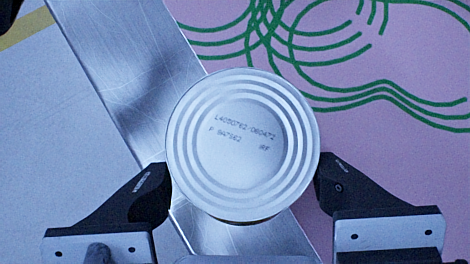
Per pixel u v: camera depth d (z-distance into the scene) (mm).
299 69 405
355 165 395
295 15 412
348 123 400
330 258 383
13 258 1244
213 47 405
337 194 282
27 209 1264
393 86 406
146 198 280
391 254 237
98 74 400
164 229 1270
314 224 386
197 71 404
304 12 413
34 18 1343
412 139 400
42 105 1307
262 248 384
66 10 408
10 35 1332
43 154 1287
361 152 397
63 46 1334
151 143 393
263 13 411
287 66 405
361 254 238
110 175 1286
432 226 234
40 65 1323
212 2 411
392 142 399
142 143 393
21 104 1305
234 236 385
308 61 407
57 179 1279
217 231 385
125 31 407
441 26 416
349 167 289
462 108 406
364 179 278
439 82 409
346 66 407
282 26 410
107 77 400
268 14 412
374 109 403
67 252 236
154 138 394
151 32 408
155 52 405
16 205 1264
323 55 408
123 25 408
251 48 406
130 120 396
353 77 406
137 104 398
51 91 1314
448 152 400
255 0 413
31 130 1295
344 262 234
